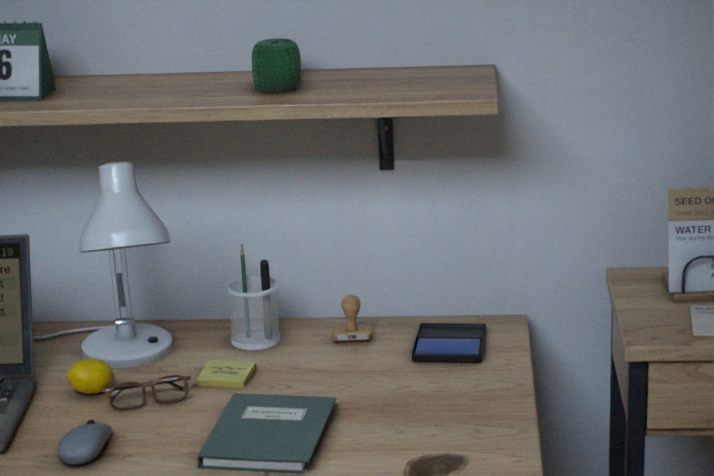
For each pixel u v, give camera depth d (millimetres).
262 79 2553
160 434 2434
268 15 2673
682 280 2605
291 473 2302
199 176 2777
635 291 2661
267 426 2399
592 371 2856
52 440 2431
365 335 2717
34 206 2816
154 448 2393
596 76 2673
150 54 2709
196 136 2753
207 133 2750
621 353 2616
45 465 2357
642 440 2520
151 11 2683
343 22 2669
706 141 2699
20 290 2577
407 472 2290
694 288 2614
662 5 2625
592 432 2897
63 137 2769
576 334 2834
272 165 2762
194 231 2813
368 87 2569
